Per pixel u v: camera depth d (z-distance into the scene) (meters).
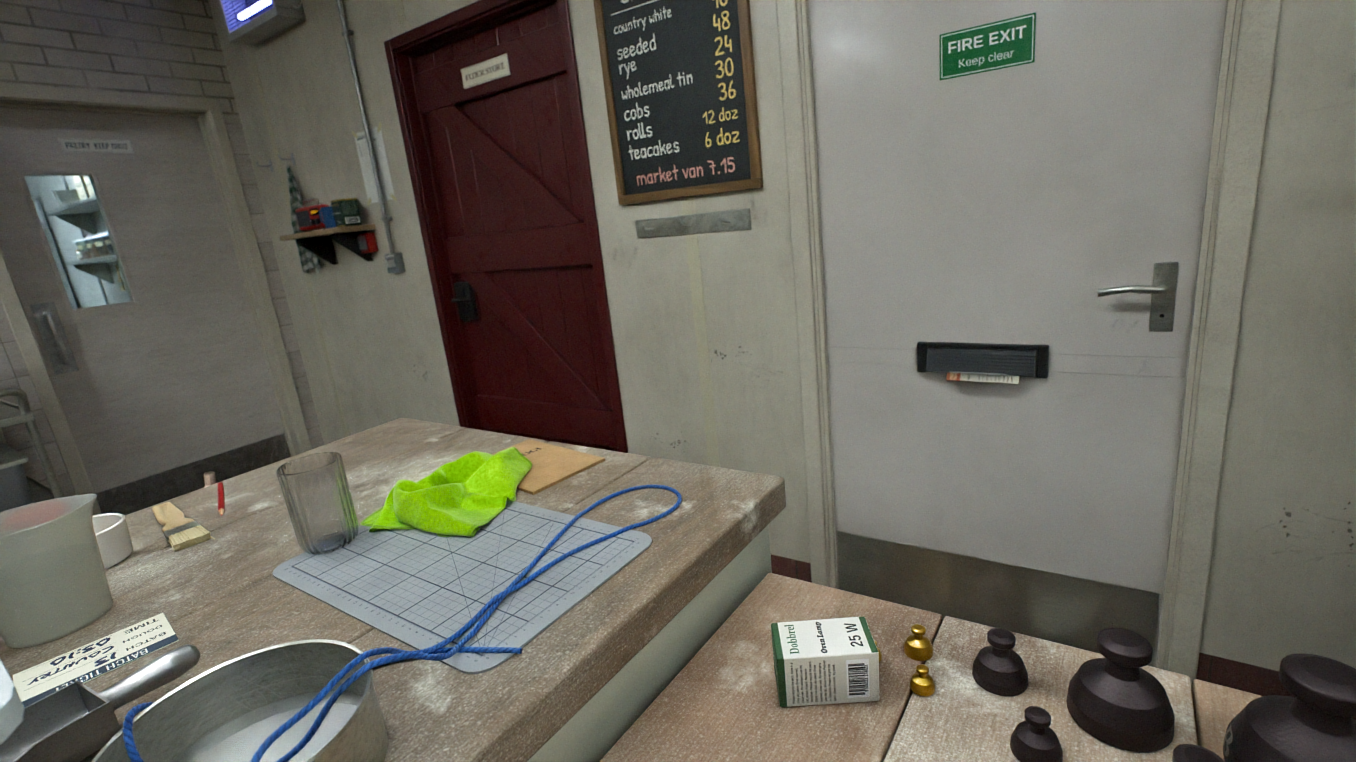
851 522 1.985
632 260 2.153
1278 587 1.395
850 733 0.516
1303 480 1.322
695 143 1.890
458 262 2.738
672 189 1.969
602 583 0.604
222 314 3.434
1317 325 1.247
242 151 3.369
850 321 1.812
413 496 0.750
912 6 1.511
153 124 3.145
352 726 0.391
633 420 2.348
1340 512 1.304
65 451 2.863
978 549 1.779
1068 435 1.573
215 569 0.717
